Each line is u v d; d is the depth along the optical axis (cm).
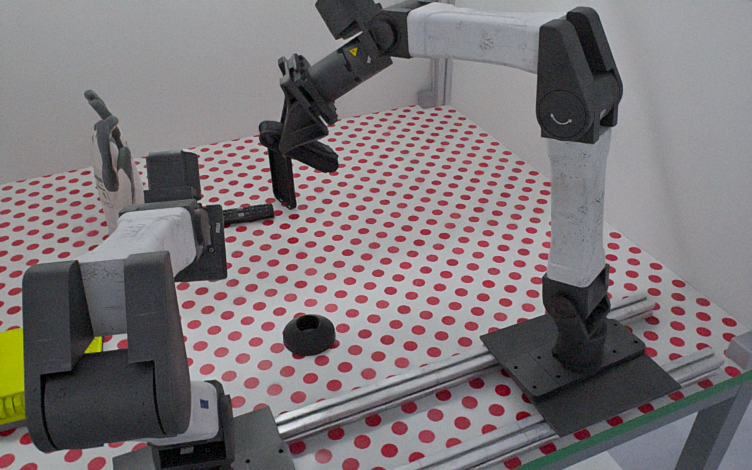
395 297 106.8
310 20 148.5
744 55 88.6
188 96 146.5
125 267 42.1
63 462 81.2
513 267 113.0
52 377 40.7
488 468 79.5
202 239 64.8
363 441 83.1
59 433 40.3
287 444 77.4
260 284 110.1
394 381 87.5
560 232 78.1
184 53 141.1
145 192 68.4
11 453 82.4
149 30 135.7
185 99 146.6
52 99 135.2
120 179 111.3
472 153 148.8
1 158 137.4
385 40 79.2
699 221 103.1
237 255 117.2
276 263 115.0
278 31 146.8
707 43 93.5
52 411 39.9
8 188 138.6
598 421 81.1
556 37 64.5
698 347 96.2
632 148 113.0
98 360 41.8
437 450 81.8
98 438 41.1
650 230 113.9
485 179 138.7
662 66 102.3
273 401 88.8
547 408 82.6
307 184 138.1
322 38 152.0
